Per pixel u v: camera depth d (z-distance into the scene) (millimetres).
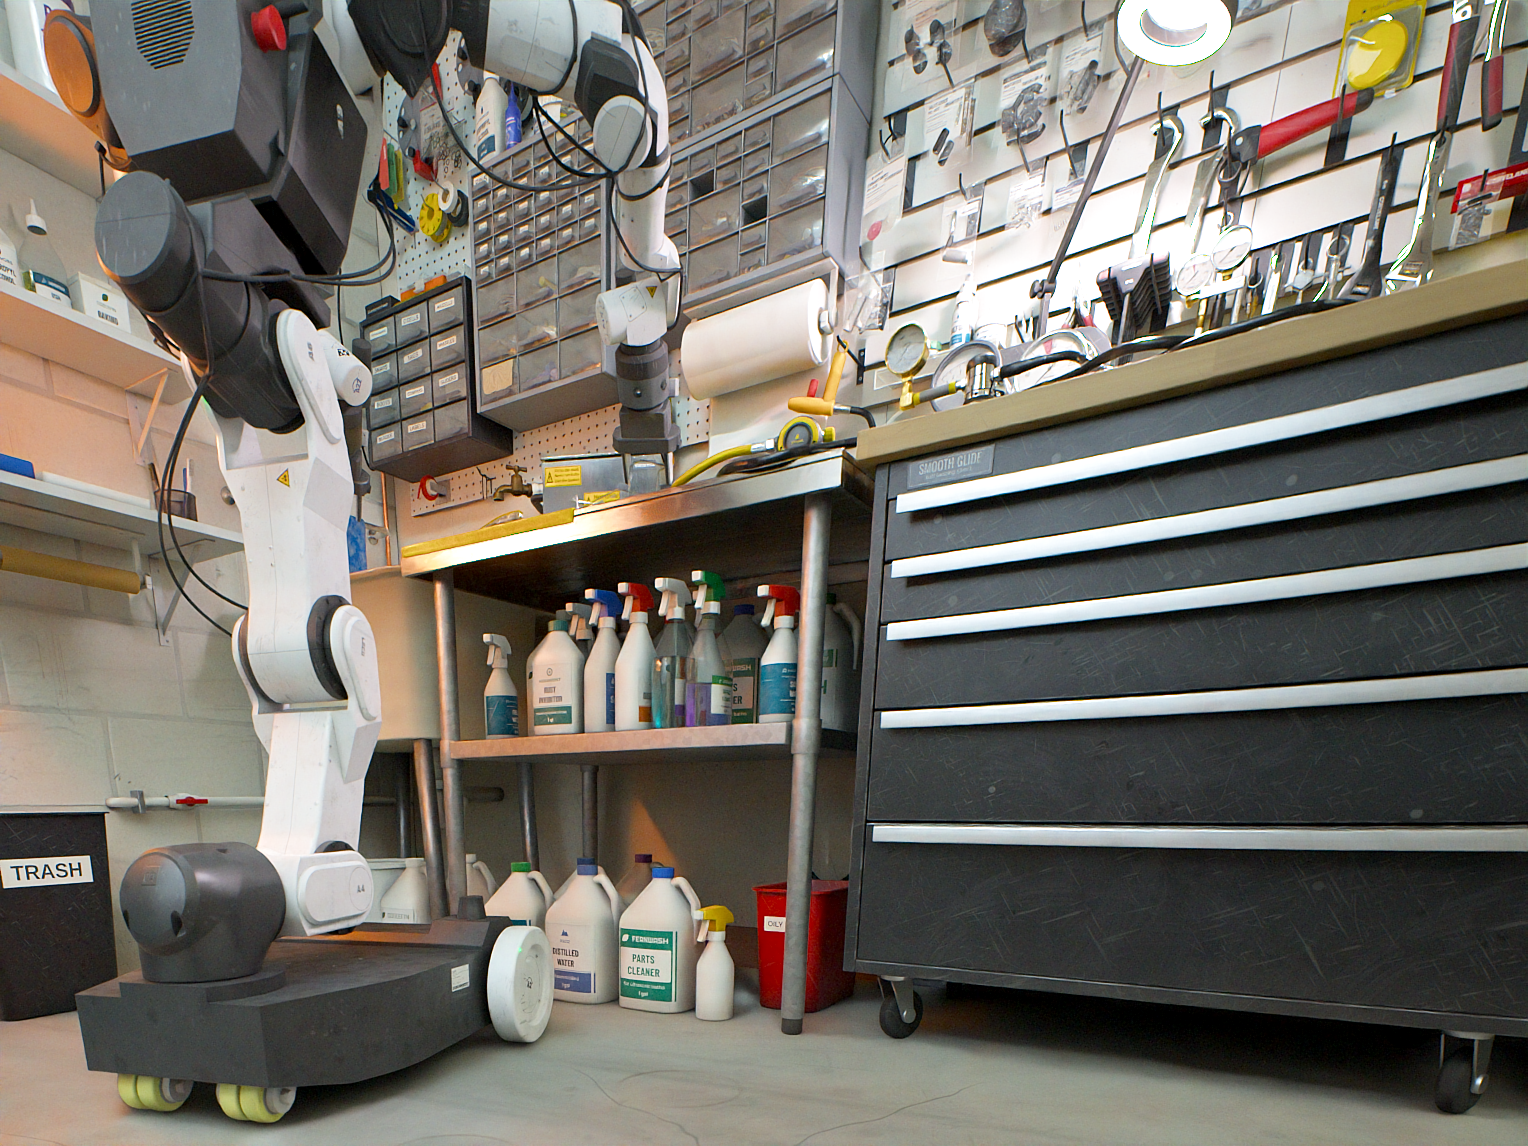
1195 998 1301
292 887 1275
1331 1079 1391
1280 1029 1695
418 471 2474
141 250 1034
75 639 2021
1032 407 1218
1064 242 1571
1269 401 1110
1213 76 1418
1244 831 1195
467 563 1782
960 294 1671
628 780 2433
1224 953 1268
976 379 1361
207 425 2178
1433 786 1109
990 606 1327
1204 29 1286
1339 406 1055
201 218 1067
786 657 1530
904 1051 1567
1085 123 1589
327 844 1377
